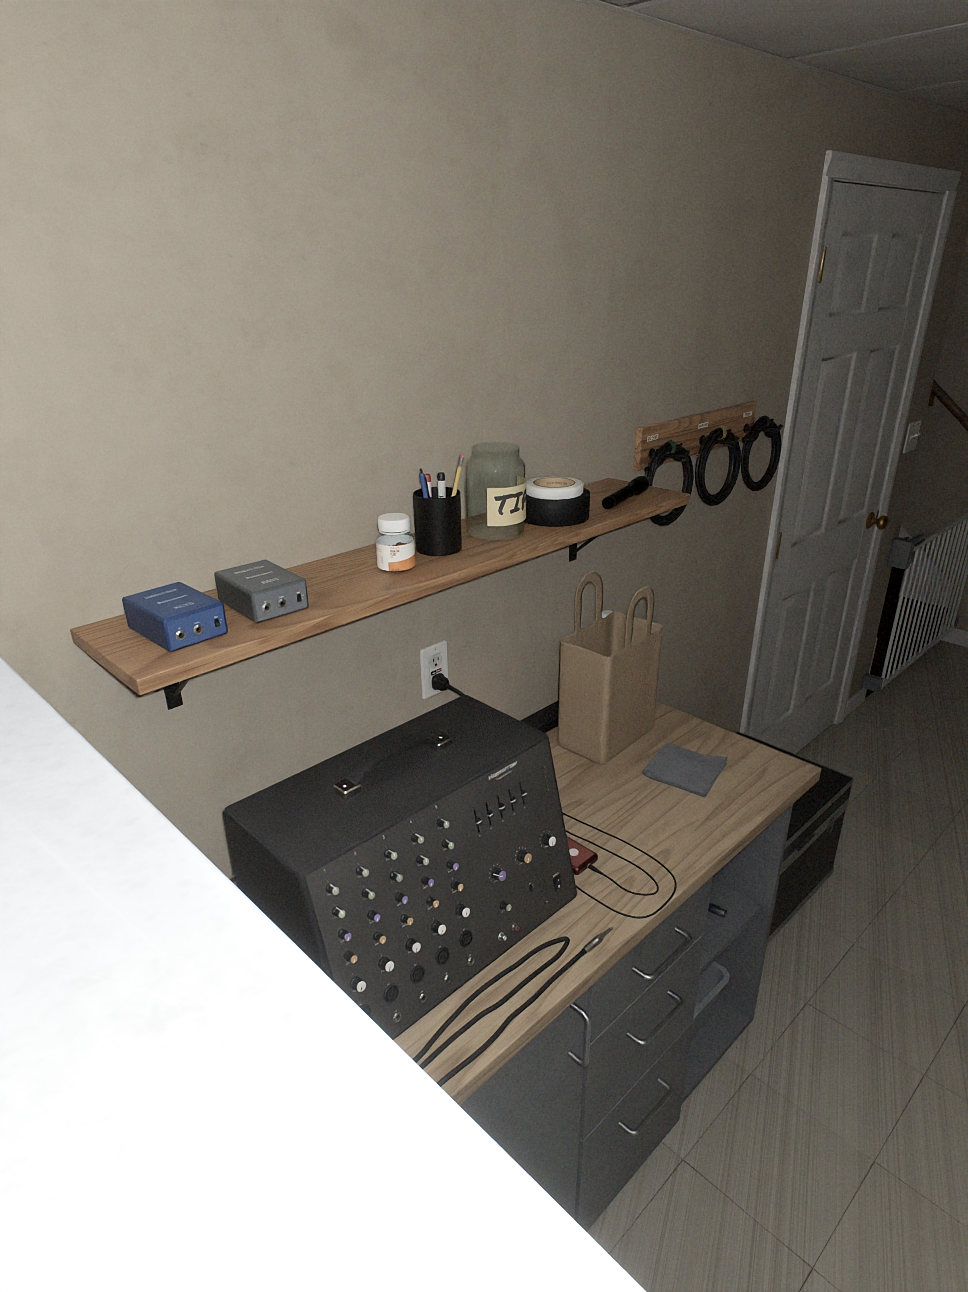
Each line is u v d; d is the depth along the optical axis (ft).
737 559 8.001
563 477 5.193
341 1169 0.403
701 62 5.441
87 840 0.637
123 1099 0.439
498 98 4.393
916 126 7.855
